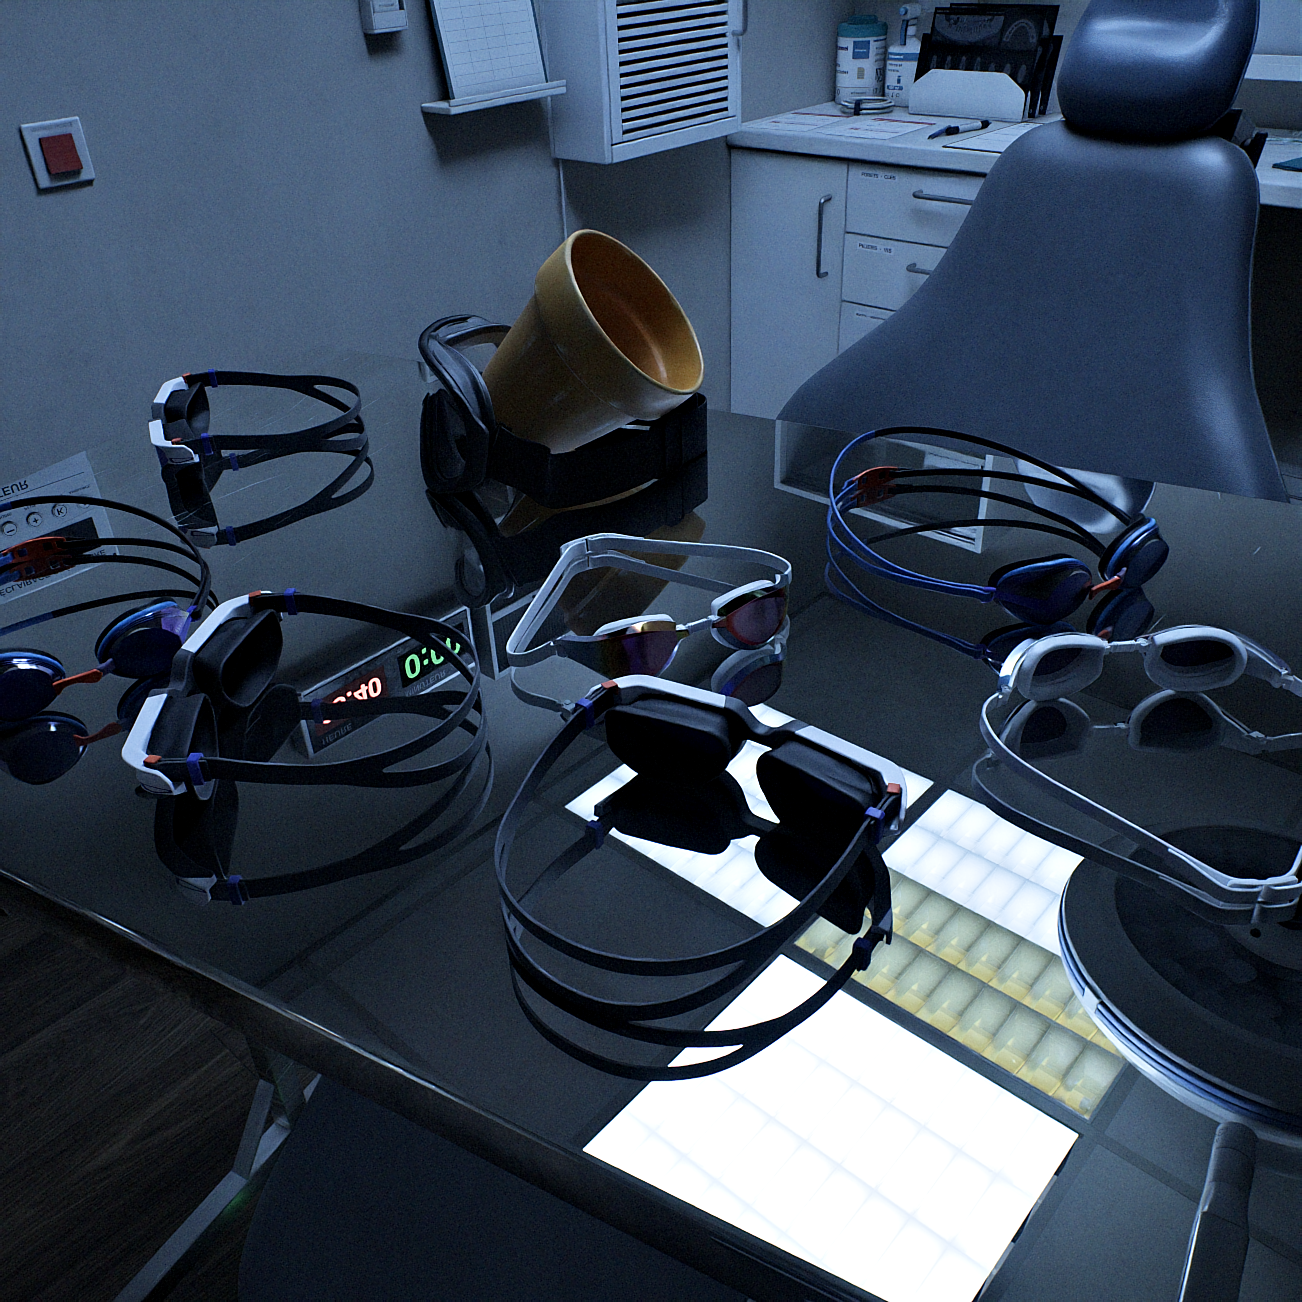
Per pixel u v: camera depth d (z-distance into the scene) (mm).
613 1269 932
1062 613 666
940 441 1284
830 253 2497
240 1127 1543
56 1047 1666
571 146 2139
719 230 2626
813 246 2518
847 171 2387
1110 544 684
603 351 784
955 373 1276
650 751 577
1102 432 1171
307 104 1794
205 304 1782
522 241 2208
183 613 676
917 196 2266
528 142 2138
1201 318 1113
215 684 606
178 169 1682
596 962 435
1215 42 1079
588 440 878
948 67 2476
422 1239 1032
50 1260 1400
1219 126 1168
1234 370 1104
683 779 566
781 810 539
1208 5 1086
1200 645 609
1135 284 1151
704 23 2160
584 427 851
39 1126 1557
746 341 2757
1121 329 1161
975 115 2458
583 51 2025
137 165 1637
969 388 1266
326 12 1766
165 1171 1493
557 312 790
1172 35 1105
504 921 481
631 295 896
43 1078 1622
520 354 832
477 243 2130
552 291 793
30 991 1755
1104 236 1170
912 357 1305
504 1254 987
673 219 2500
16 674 615
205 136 1694
